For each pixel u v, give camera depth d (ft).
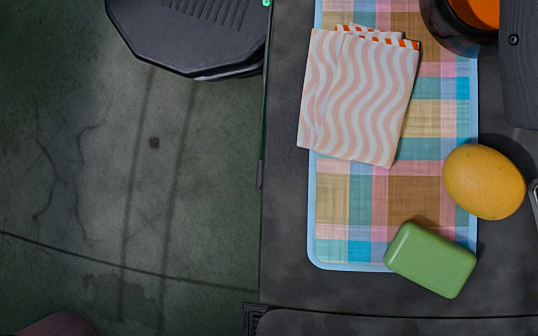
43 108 4.057
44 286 3.581
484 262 1.233
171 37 3.312
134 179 3.846
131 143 3.934
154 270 3.619
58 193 3.830
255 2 3.343
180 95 4.028
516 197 1.116
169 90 4.045
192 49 3.279
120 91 4.065
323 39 1.399
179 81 4.062
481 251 1.242
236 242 3.669
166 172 3.853
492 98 1.358
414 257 1.165
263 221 1.299
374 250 1.247
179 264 3.630
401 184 1.293
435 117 1.338
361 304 1.220
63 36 4.240
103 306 3.528
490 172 1.115
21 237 3.717
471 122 1.328
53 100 4.074
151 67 4.109
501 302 1.196
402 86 1.322
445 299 1.210
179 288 3.570
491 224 1.261
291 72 1.412
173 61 3.264
